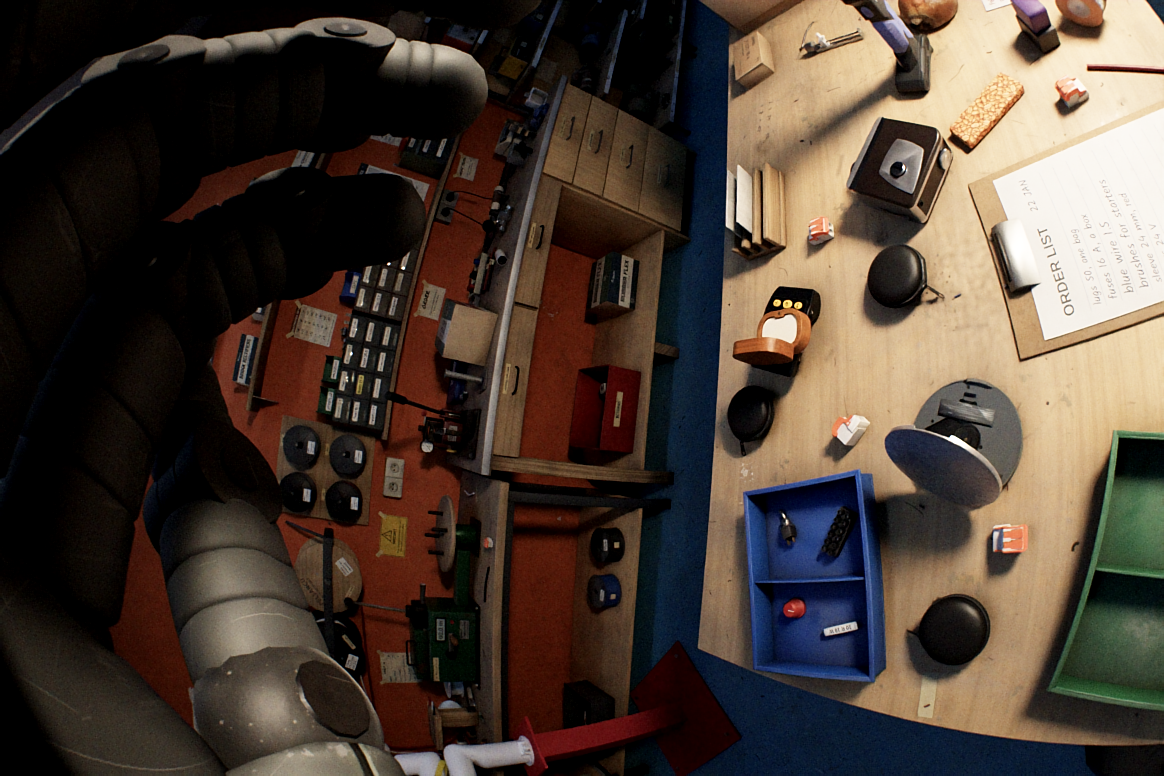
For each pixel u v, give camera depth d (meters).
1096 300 0.331
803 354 0.630
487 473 1.498
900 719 0.984
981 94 0.448
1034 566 0.330
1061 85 0.348
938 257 0.494
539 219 1.789
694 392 2.069
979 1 0.458
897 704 0.387
